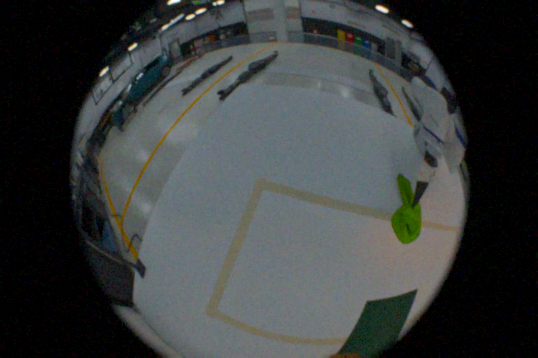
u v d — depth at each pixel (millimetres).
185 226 417
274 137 558
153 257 358
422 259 223
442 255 156
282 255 355
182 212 443
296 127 575
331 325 224
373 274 279
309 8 4845
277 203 429
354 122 568
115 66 2421
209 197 462
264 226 400
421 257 230
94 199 963
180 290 305
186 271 341
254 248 372
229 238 391
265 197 443
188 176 515
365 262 305
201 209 443
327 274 313
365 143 505
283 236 381
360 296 254
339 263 322
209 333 227
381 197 390
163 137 1934
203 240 392
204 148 576
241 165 510
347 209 393
